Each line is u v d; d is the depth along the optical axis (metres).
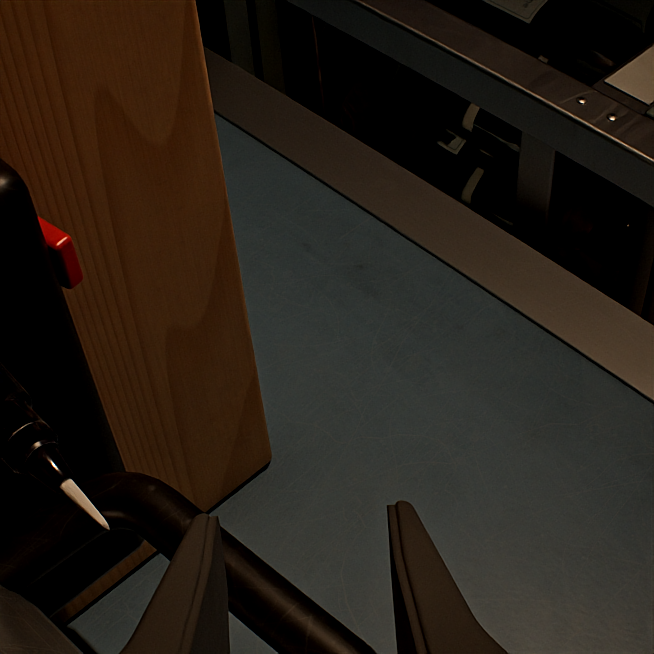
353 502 0.582
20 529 0.314
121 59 0.373
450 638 0.117
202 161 0.429
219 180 0.442
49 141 0.371
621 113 0.611
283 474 0.595
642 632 0.528
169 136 0.409
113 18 0.360
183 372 0.496
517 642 0.529
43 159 0.373
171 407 0.505
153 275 0.446
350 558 0.562
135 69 0.380
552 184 0.670
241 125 0.767
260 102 0.781
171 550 0.299
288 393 0.627
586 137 0.611
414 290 0.670
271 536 0.572
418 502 0.580
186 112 0.408
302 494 0.586
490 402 0.617
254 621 0.285
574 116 0.612
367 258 0.688
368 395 0.624
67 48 0.354
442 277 0.675
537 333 0.645
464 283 0.671
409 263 0.683
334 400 0.623
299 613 0.282
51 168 0.378
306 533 0.572
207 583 0.131
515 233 0.722
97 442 0.393
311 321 0.659
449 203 0.710
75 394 0.370
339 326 0.655
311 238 0.700
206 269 0.468
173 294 0.462
